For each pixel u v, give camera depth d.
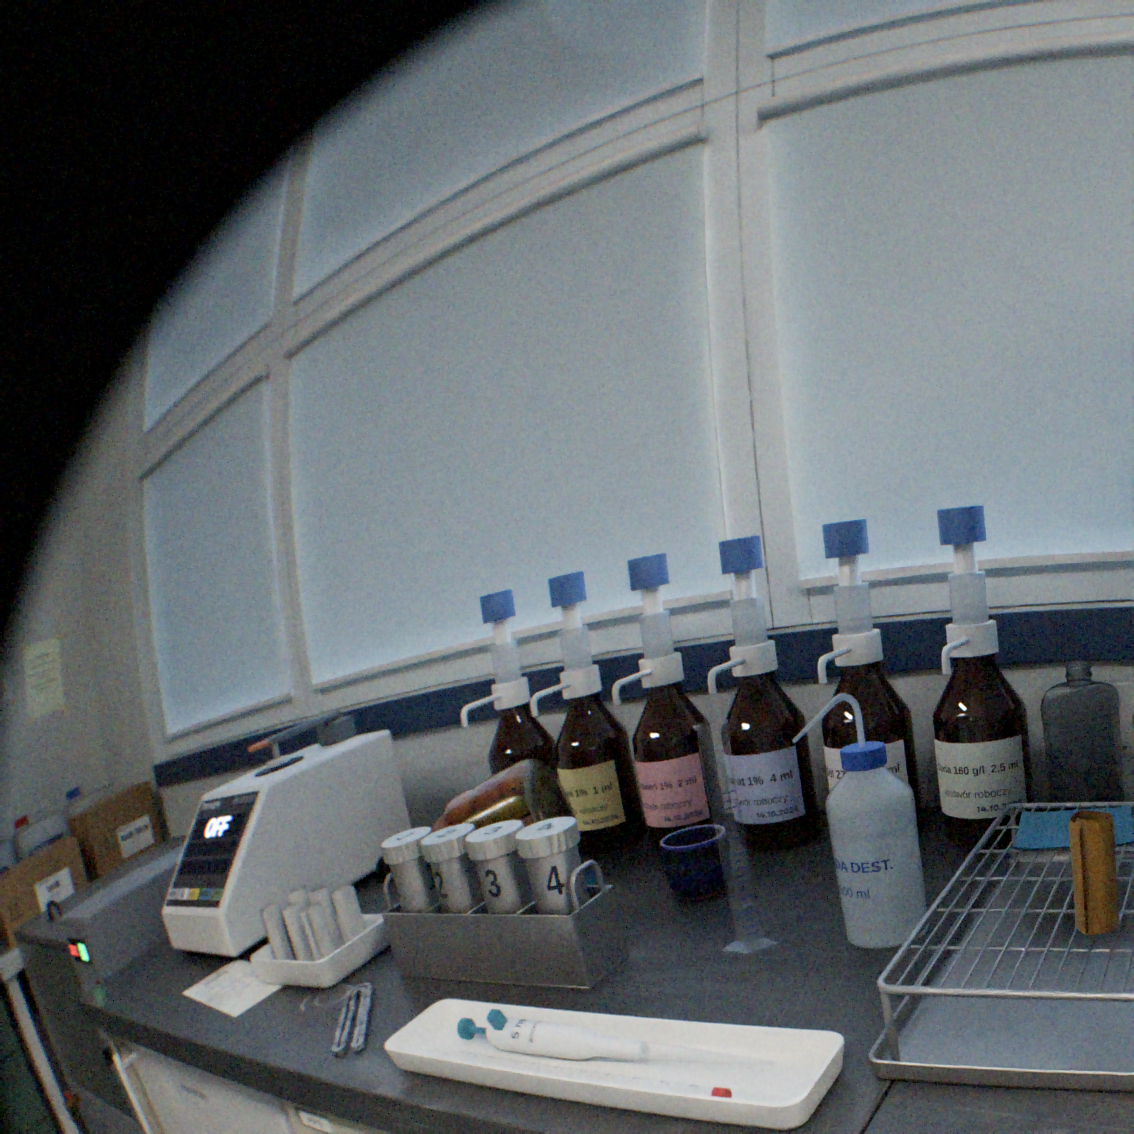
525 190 0.985
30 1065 1.358
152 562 1.411
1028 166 0.883
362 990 0.794
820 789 1.215
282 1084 0.672
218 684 1.477
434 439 1.168
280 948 0.842
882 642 1.110
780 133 0.904
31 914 1.173
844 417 1.059
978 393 1.017
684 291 1.020
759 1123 0.568
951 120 0.869
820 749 1.194
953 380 1.016
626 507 1.158
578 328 1.062
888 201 0.931
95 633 1.509
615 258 1.011
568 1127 0.582
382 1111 0.630
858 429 1.062
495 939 0.781
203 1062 0.721
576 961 0.768
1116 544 1.059
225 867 0.908
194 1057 0.726
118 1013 0.784
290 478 1.258
